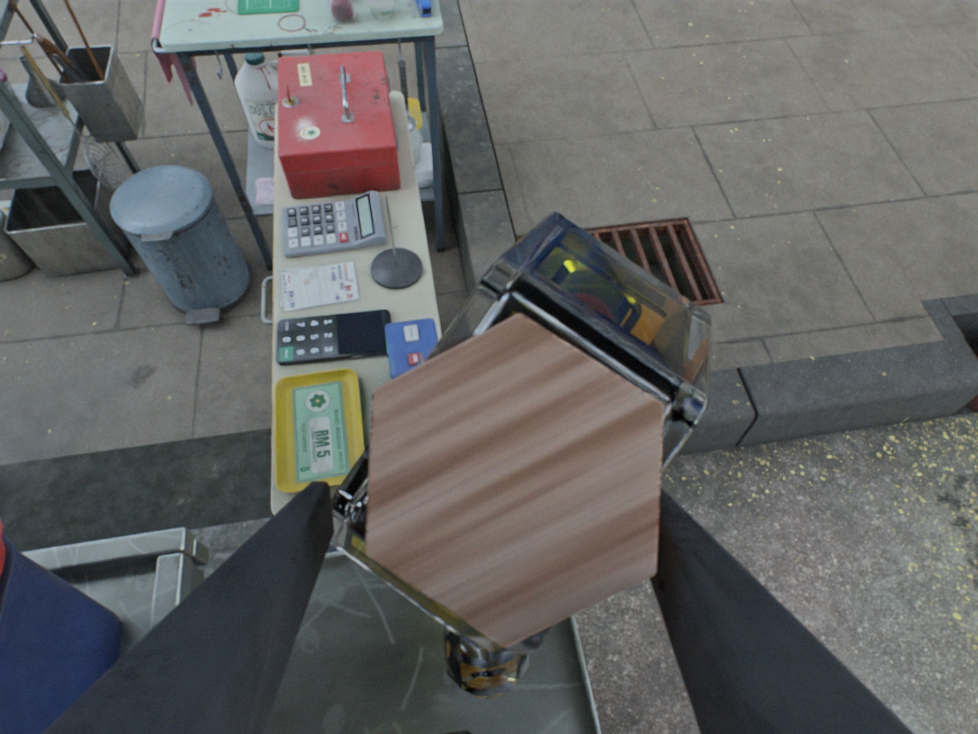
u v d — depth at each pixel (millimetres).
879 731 76
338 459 764
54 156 1546
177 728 76
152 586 489
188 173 1626
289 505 122
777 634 91
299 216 968
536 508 107
